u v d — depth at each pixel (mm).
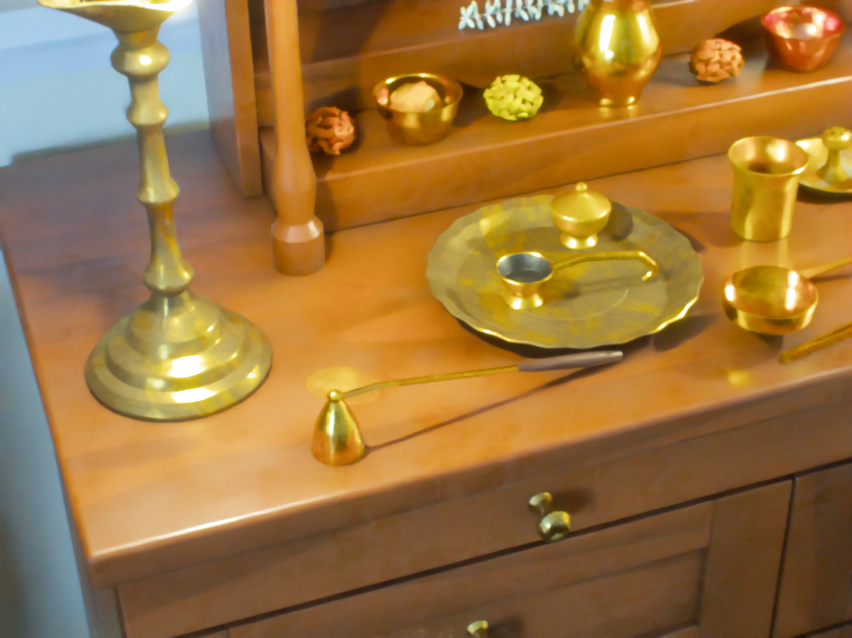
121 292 1184
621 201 1279
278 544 1001
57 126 1378
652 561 1166
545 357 1111
